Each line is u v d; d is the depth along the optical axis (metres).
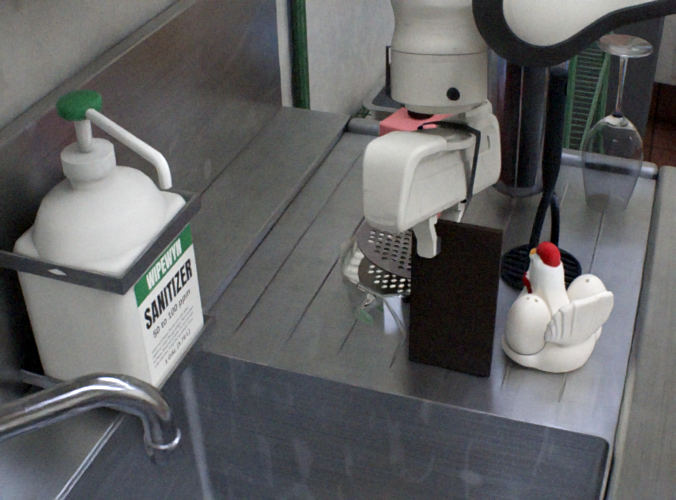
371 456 1.005
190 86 1.194
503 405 0.944
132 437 0.948
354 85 1.900
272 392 1.006
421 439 0.966
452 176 0.881
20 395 0.947
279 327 1.060
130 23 1.078
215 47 1.239
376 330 1.050
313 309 1.085
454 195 0.890
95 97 0.819
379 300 1.013
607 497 0.821
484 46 0.834
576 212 1.239
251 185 1.292
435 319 0.962
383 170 0.814
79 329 0.874
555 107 1.002
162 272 0.889
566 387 0.961
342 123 1.438
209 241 1.182
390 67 0.878
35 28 0.910
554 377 0.975
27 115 0.905
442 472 0.981
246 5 1.304
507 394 0.957
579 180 1.307
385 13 2.016
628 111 2.816
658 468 0.841
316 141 1.392
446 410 0.933
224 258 1.150
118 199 0.852
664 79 3.315
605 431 0.905
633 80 2.753
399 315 1.024
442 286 0.938
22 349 0.940
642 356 0.974
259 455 1.068
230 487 1.119
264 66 1.401
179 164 1.203
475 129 0.884
